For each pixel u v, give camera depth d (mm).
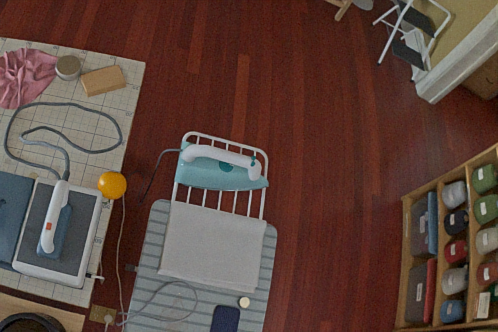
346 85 2295
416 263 1881
